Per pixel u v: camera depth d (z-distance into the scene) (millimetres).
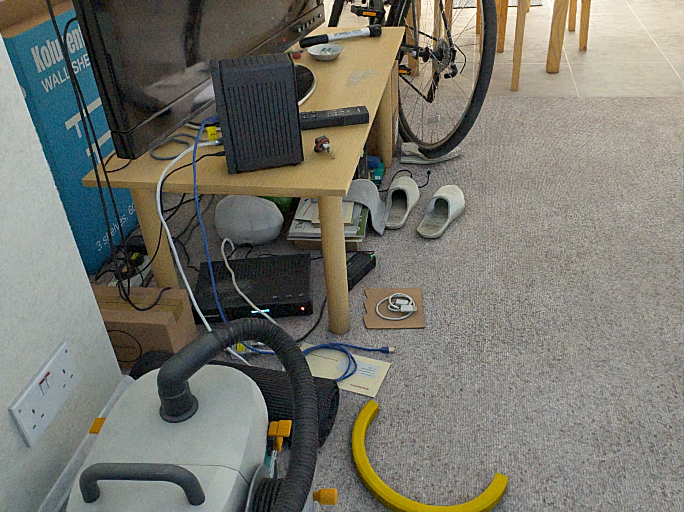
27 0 1585
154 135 1288
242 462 933
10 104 917
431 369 1437
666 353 1438
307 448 907
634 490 1160
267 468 1003
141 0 1202
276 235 1880
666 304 1575
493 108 2662
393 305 1603
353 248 1840
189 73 1379
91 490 860
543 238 1845
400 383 1407
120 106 1182
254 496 914
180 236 1969
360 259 1746
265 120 1240
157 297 1476
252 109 1223
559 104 2654
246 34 1579
